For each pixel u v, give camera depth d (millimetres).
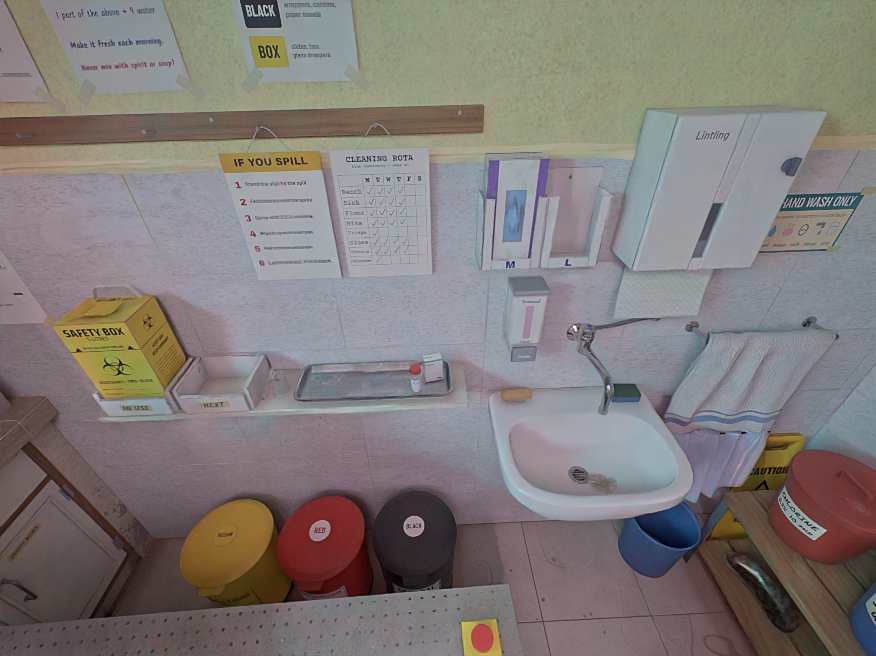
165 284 973
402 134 806
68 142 778
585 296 1039
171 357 1009
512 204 815
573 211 896
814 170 868
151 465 1386
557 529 1673
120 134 774
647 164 786
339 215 888
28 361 1098
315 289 997
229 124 770
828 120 820
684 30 721
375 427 1312
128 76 728
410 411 1273
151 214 871
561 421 1164
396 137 809
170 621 785
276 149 813
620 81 765
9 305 989
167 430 1284
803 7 707
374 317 1054
